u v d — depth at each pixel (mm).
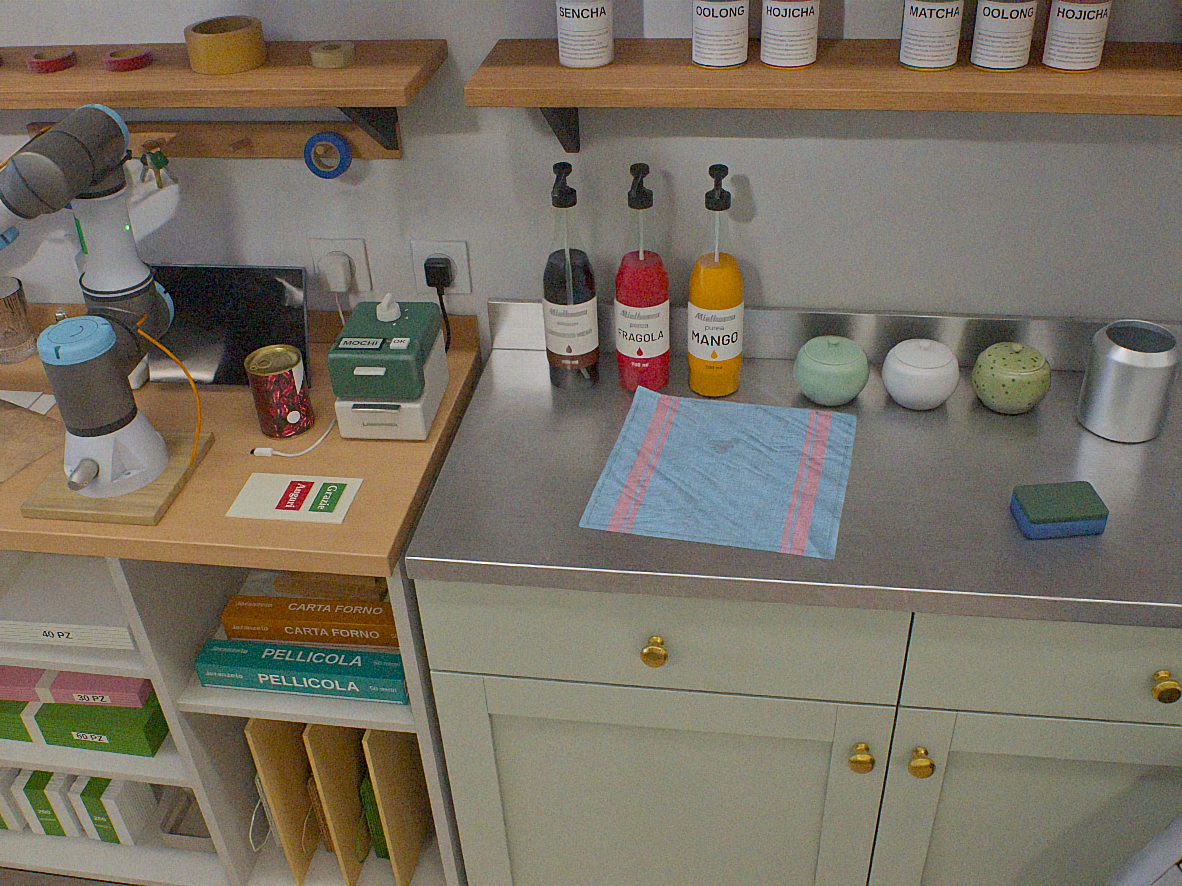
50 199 1272
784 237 1587
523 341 1727
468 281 1687
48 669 1812
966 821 1505
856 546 1332
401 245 1682
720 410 1575
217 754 1775
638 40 1447
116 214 1402
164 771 1760
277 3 1501
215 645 1659
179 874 1920
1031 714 1366
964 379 1614
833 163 1516
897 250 1573
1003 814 1487
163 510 1436
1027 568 1287
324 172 1560
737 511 1393
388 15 1489
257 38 1419
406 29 1496
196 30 1433
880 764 1453
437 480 1474
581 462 1492
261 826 1951
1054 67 1283
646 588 1324
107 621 1628
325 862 1930
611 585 1329
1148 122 1423
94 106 1370
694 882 1667
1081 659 1304
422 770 1933
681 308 1656
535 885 1730
